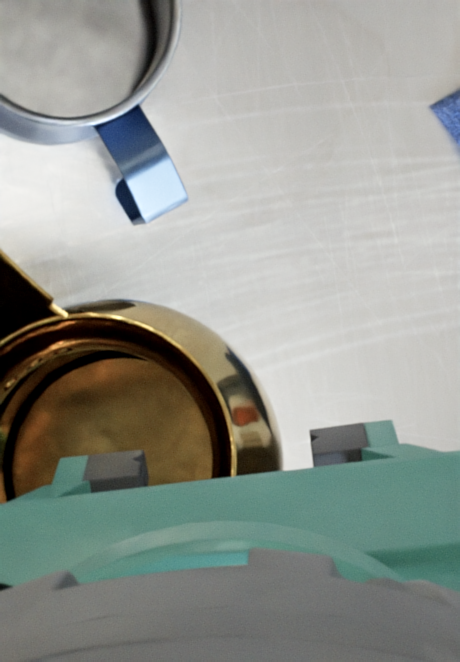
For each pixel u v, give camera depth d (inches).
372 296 28.58
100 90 27.53
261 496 9.48
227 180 28.04
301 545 7.50
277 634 4.56
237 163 28.04
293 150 28.17
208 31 27.79
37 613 5.04
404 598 5.22
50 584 5.42
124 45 27.53
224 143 27.98
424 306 28.74
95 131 25.68
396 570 8.53
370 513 9.04
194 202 27.98
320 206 28.32
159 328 15.49
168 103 27.78
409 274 28.65
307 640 4.54
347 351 28.59
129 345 13.85
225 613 4.72
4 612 5.21
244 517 9.21
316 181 28.27
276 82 28.03
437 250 28.69
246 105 27.99
